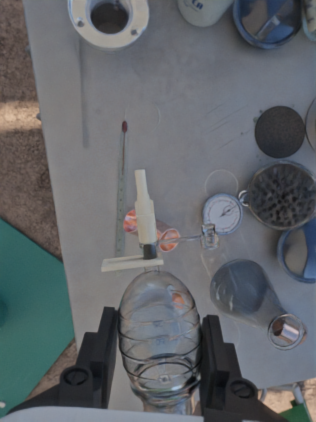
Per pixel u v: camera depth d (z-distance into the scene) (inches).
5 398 51.26
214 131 20.56
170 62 19.96
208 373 6.46
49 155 19.73
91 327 20.83
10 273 49.78
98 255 20.50
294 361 22.37
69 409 4.70
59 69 19.39
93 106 19.74
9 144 48.81
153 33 19.73
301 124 20.96
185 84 20.16
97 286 20.66
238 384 6.09
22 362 51.06
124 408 21.48
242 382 6.17
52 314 50.89
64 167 19.87
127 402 21.47
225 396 5.82
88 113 19.75
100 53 19.53
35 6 18.98
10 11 47.33
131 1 16.24
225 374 6.19
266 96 20.70
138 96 19.95
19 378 51.22
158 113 20.14
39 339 51.02
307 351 22.40
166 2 19.65
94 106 19.75
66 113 19.63
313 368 22.55
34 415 4.59
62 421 4.54
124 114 19.95
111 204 20.32
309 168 21.35
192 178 20.67
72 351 52.26
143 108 20.03
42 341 51.09
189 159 20.56
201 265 21.19
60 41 19.26
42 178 49.66
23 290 50.17
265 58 20.49
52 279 50.45
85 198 20.14
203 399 6.75
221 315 21.60
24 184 49.48
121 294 20.84
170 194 20.62
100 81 19.66
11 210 49.61
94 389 6.04
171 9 19.71
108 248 20.53
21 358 50.99
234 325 21.74
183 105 20.25
